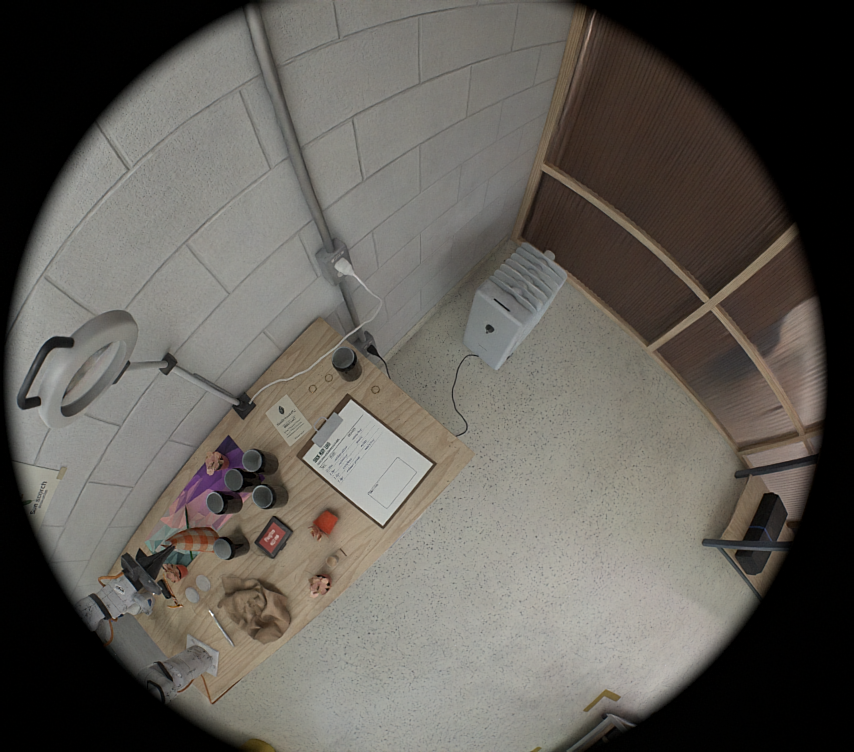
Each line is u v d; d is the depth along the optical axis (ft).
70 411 0.970
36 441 1.333
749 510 4.833
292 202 2.237
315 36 1.245
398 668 4.910
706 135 2.623
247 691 4.605
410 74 1.983
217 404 3.133
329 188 2.415
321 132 1.925
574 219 5.866
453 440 3.251
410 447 3.225
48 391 0.715
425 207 3.708
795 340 4.508
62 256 1.030
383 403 3.351
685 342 5.759
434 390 6.289
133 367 1.458
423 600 5.304
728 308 4.335
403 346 6.514
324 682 4.787
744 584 4.806
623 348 6.464
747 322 4.115
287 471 3.185
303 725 4.404
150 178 1.237
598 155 4.351
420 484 3.140
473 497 5.786
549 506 5.704
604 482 5.777
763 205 2.585
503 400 6.224
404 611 5.249
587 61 2.928
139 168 1.137
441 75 2.186
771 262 3.028
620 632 4.901
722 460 5.745
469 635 5.091
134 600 1.689
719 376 5.846
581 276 6.906
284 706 4.546
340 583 2.897
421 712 4.587
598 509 5.648
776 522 4.222
